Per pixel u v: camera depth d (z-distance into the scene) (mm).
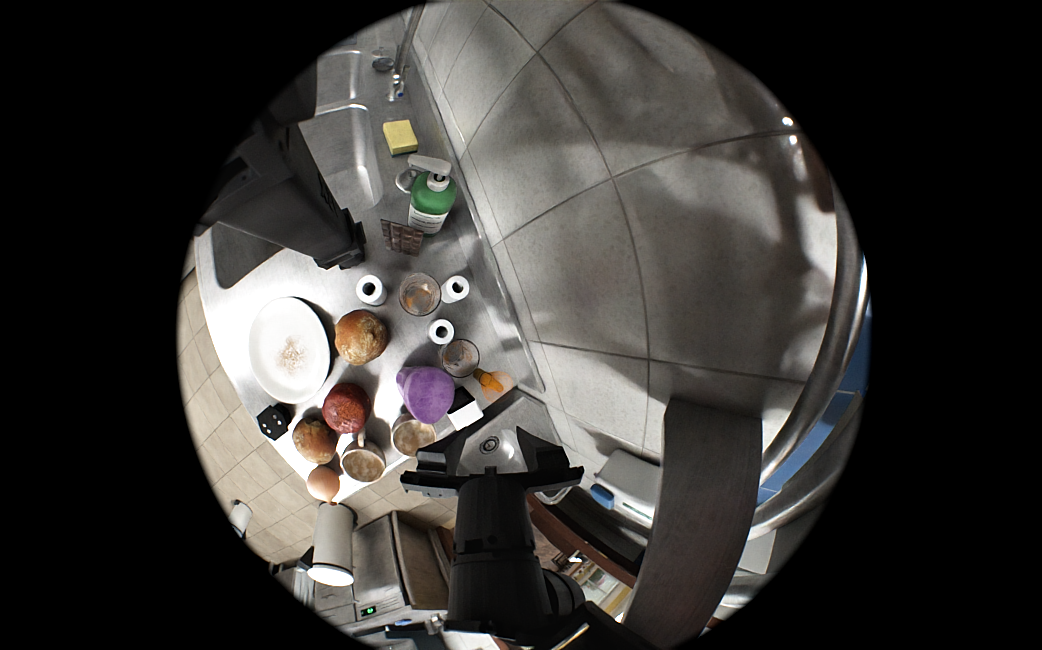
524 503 103
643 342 186
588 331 246
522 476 131
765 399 81
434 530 1104
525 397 526
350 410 214
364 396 252
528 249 254
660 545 58
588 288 212
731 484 62
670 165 80
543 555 2457
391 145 204
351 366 256
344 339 214
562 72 66
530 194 197
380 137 197
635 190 114
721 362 117
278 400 150
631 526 490
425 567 616
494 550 60
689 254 109
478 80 110
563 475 140
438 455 130
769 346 73
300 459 162
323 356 210
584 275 207
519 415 531
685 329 140
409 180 266
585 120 97
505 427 504
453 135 216
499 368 458
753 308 79
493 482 110
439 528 1120
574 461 550
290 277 162
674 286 132
